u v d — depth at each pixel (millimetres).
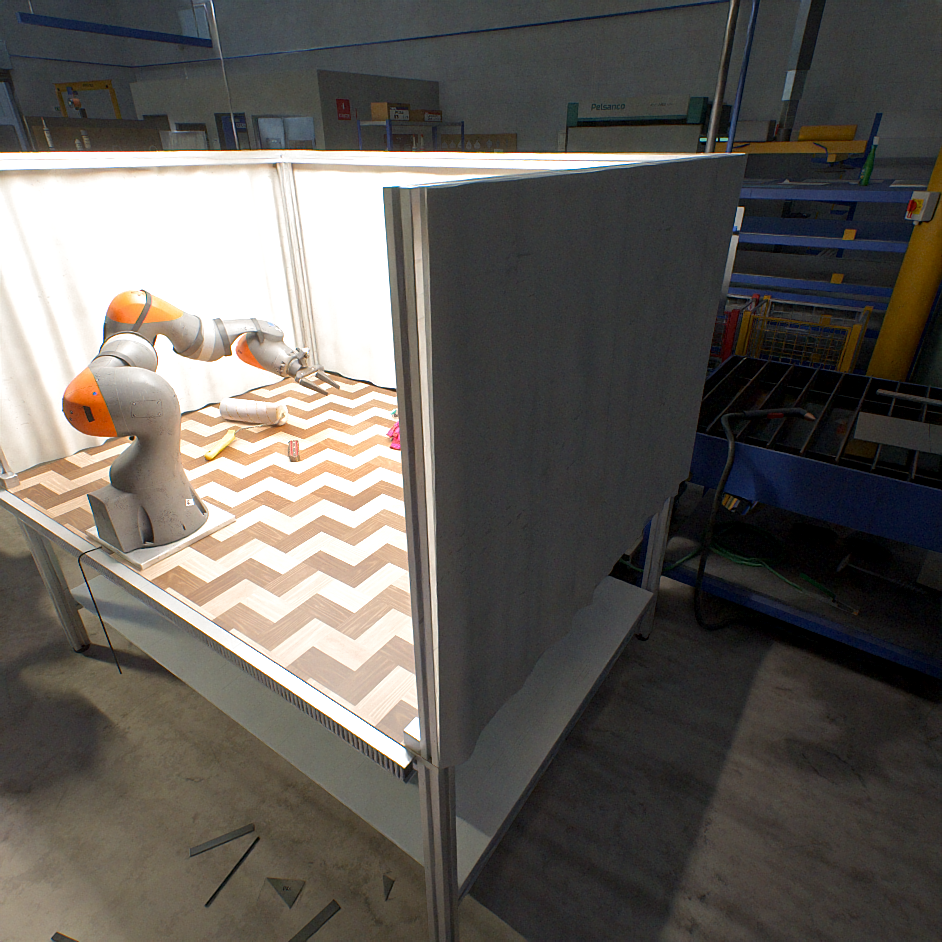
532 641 1202
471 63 11445
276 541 1651
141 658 2240
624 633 2000
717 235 1484
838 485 1861
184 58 15794
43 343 1967
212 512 1749
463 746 1044
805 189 3795
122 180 2029
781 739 1926
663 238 1204
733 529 2565
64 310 2000
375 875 1579
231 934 1471
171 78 16369
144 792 1785
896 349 3402
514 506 974
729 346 3875
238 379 2580
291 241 2580
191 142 11709
